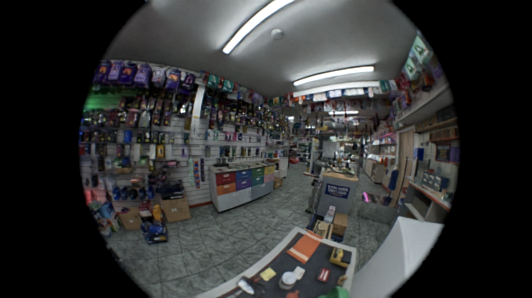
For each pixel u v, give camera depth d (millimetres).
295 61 911
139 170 699
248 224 1317
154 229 437
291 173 4610
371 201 1104
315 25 386
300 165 6667
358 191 2264
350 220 1192
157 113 807
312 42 583
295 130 7191
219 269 474
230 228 1159
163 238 477
